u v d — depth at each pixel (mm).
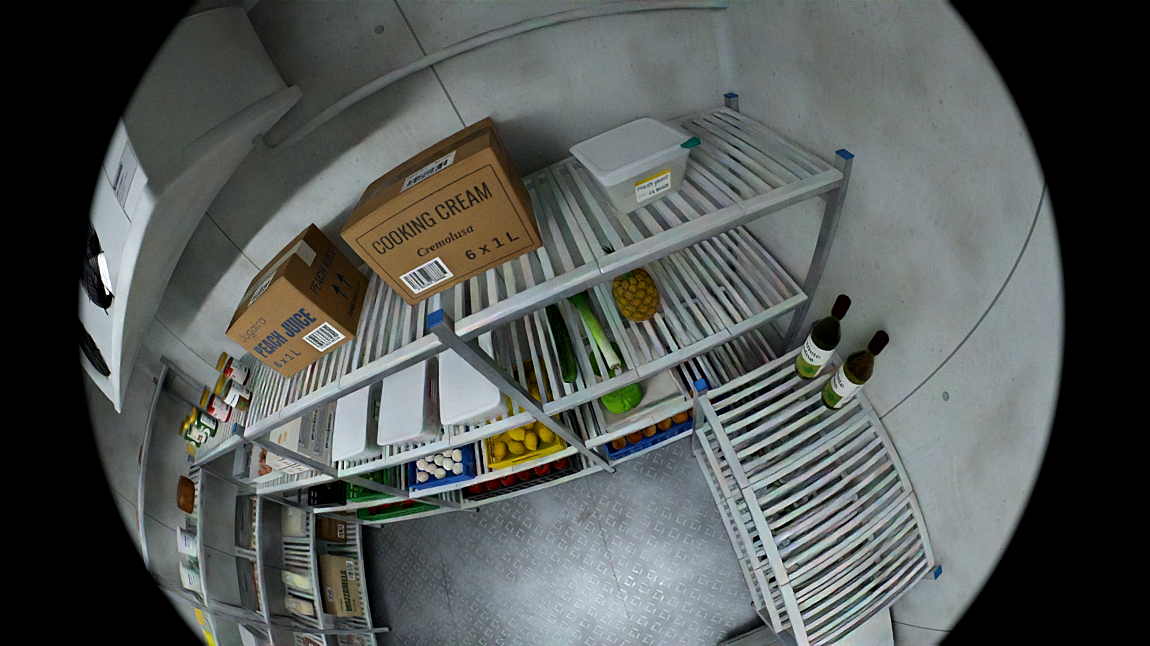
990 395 213
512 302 525
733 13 504
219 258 630
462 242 537
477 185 466
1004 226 140
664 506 1409
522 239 562
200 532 528
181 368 812
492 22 503
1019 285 128
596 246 540
